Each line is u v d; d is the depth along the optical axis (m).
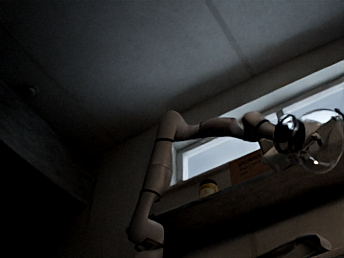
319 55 2.245
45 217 2.461
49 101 2.314
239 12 2.064
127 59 2.186
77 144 2.649
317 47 2.309
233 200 1.543
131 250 1.922
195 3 1.983
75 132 2.558
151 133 2.569
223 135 1.206
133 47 2.131
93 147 2.697
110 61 2.175
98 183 2.498
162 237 1.050
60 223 2.421
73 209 2.340
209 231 1.709
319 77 2.187
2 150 2.325
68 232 2.306
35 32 1.922
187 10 2.008
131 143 2.615
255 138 1.167
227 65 2.331
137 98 2.421
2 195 2.343
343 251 0.657
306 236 0.765
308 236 0.765
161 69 2.281
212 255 1.662
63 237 2.298
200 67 2.314
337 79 2.204
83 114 2.448
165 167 1.148
